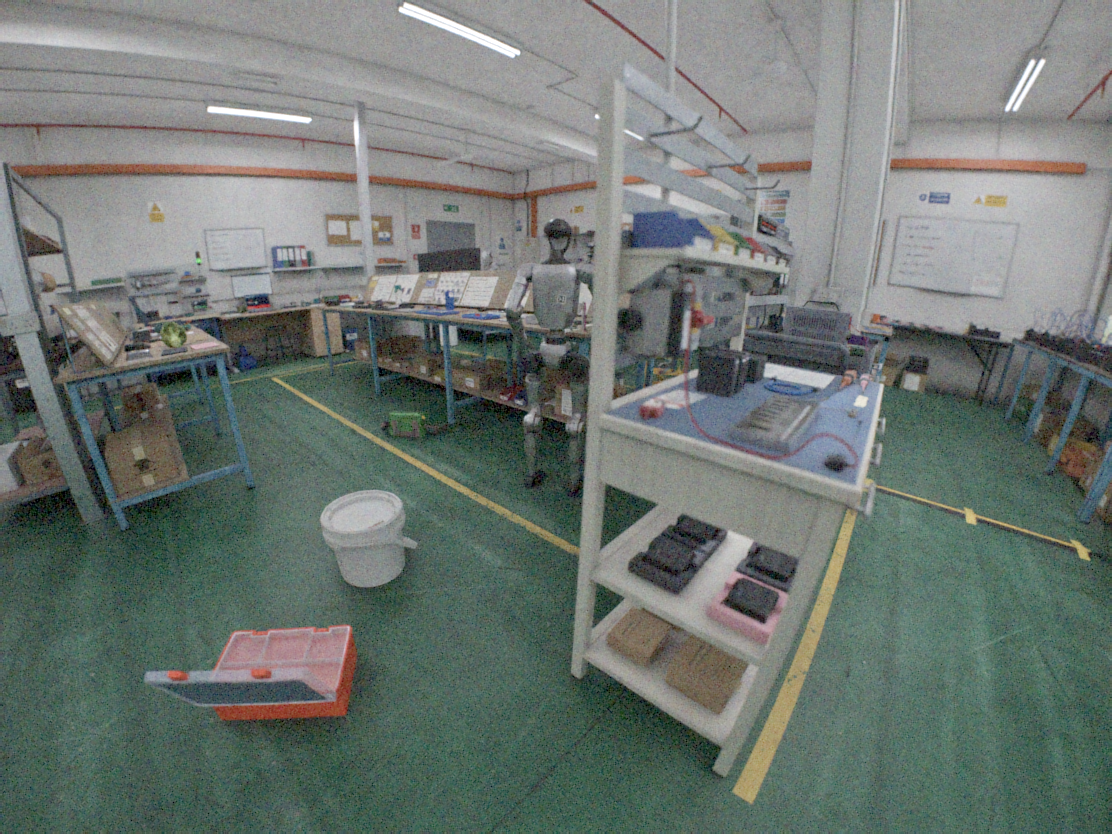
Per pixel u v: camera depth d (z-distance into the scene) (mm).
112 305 4213
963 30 2069
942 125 3557
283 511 1961
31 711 842
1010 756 757
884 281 4518
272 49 2749
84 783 714
